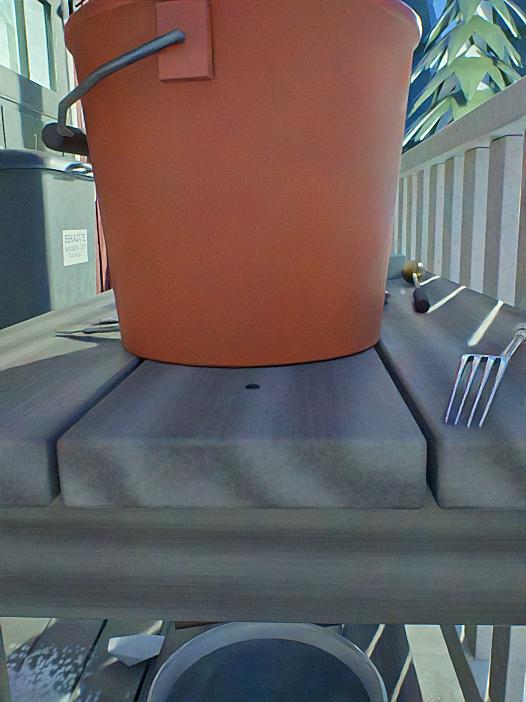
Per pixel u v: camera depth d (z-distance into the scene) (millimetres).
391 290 664
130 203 321
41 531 284
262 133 291
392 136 333
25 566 288
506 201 750
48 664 1147
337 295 329
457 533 272
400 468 220
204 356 327
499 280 770
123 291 351
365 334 355
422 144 1105
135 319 347
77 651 1181
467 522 271
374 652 844
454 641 960
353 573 279
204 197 301
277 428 232
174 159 300
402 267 729
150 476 226
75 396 281
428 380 295
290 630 628
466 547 273
